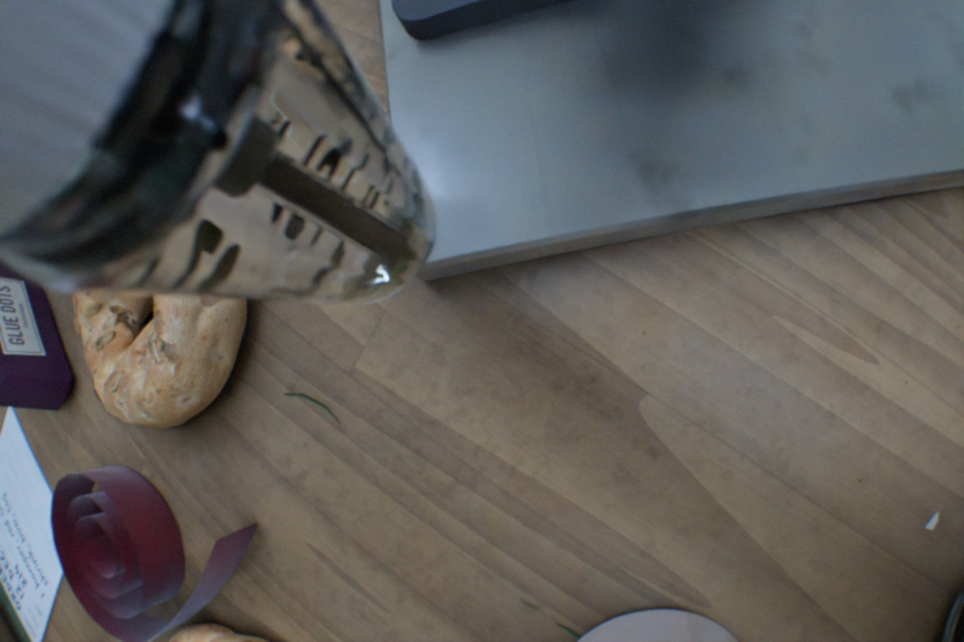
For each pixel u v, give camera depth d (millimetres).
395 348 140
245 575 149
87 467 180
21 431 200
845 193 98
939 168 88
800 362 109
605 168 112
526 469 127
